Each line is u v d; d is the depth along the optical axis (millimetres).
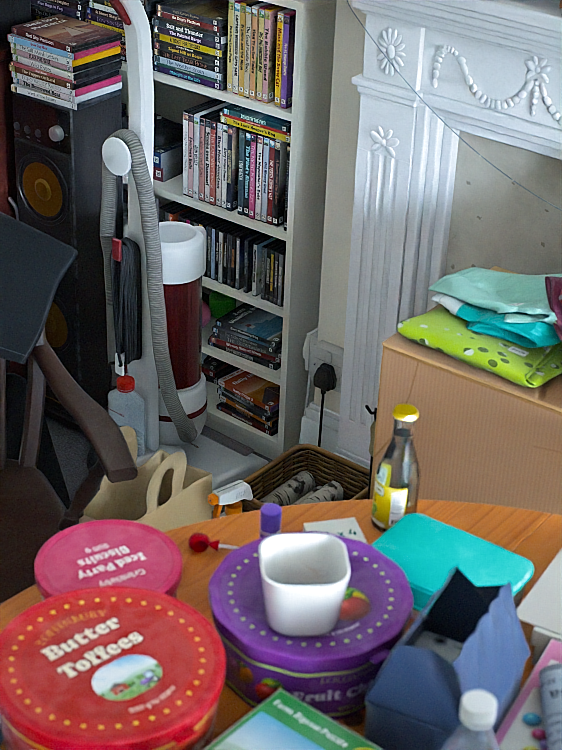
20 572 2191
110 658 1420
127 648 1433
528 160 2513
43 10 3188
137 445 2737
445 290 2285
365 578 1549
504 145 2532
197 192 3108
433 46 2492
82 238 3131
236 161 3024
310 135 2898
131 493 2776
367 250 2744
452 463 2255
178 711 1360
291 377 3152
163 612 1483
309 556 1502
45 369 2321
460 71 2478
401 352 2231
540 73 2380
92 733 1330
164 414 3030
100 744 1319
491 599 1443
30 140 3074
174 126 3213
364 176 2677
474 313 2235
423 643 1487
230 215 3061
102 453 2140
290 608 1434
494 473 2213
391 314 2763
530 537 1784
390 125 2597
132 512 2800
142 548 1631
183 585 1678
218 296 3396
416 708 1372
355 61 2683
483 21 2304
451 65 2484
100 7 3079
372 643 1458
